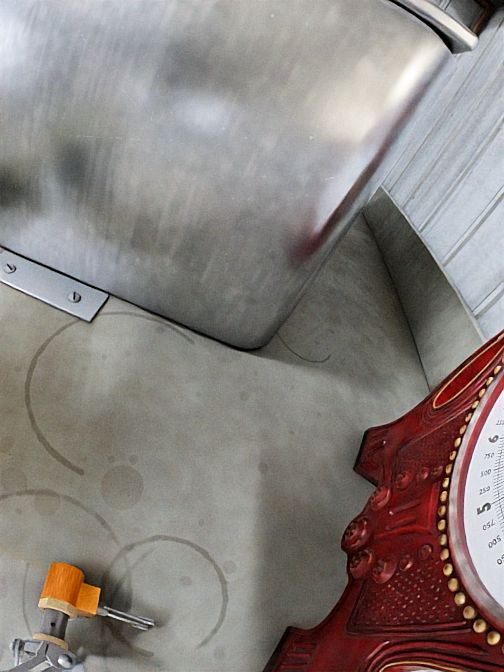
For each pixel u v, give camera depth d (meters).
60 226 0.179
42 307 0.187
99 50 0.103
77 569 0.098
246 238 0.170
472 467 0.109
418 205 0.507
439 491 0.114
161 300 0.211
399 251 0.485
